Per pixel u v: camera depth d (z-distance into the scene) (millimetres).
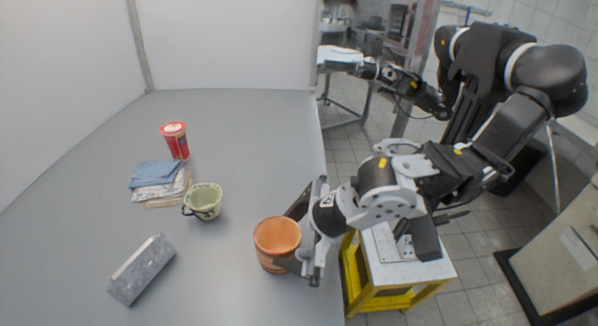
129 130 779
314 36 943
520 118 265
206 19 926
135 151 668
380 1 4902
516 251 1139
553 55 233
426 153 240
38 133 536
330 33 5496
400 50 2599
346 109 2668
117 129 786
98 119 800
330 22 5033
